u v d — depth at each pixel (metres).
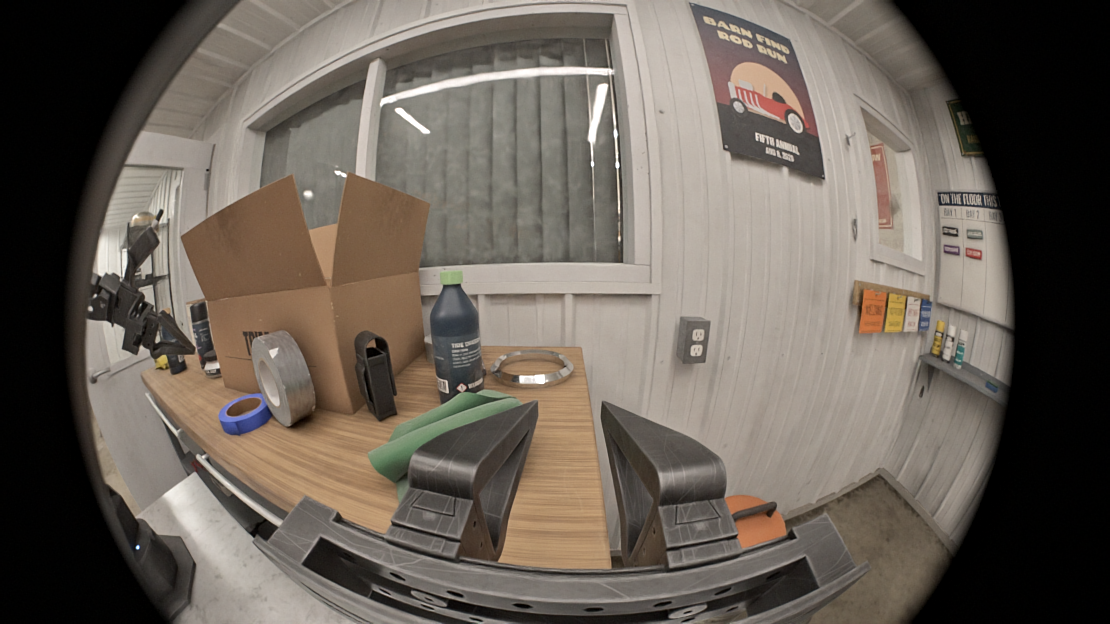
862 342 0.675
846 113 0.460
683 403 0.795
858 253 0.602
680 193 0.661
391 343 0.540
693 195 0.660
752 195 0.636
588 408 0.436
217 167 0.722
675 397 0.792
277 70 0.611
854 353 0.689
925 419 0.503
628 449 0.088
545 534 0.213
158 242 0.117
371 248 0.439
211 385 0.395
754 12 0.429
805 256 0.650
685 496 0.058
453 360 0.404
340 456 0.292
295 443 0.295
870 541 0.450
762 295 0.697
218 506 0.231
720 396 0.779
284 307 0.356
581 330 0.772
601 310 0.755
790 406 0.763
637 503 0.088
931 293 0.521
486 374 0.573
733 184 0.636
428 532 0.054
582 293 0.749
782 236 0.646
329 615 0.164
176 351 0.160
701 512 0.054
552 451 0.335
